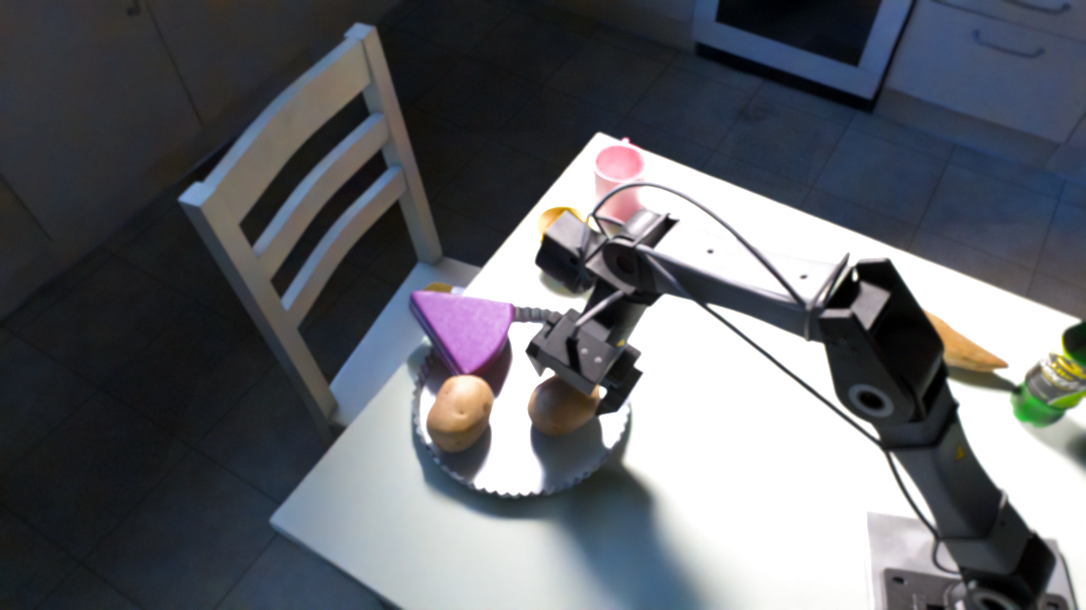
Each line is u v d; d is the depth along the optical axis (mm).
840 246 1200
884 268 664
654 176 1291
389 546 927
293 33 2408
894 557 903
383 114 1284
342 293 2100
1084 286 2107
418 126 2494
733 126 2490
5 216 1874
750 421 1023
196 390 1925
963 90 2247
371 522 944
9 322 2047
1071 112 2140
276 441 1843
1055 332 1105
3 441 1847
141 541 1704
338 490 968
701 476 978
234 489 1773
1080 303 2073
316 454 1822
